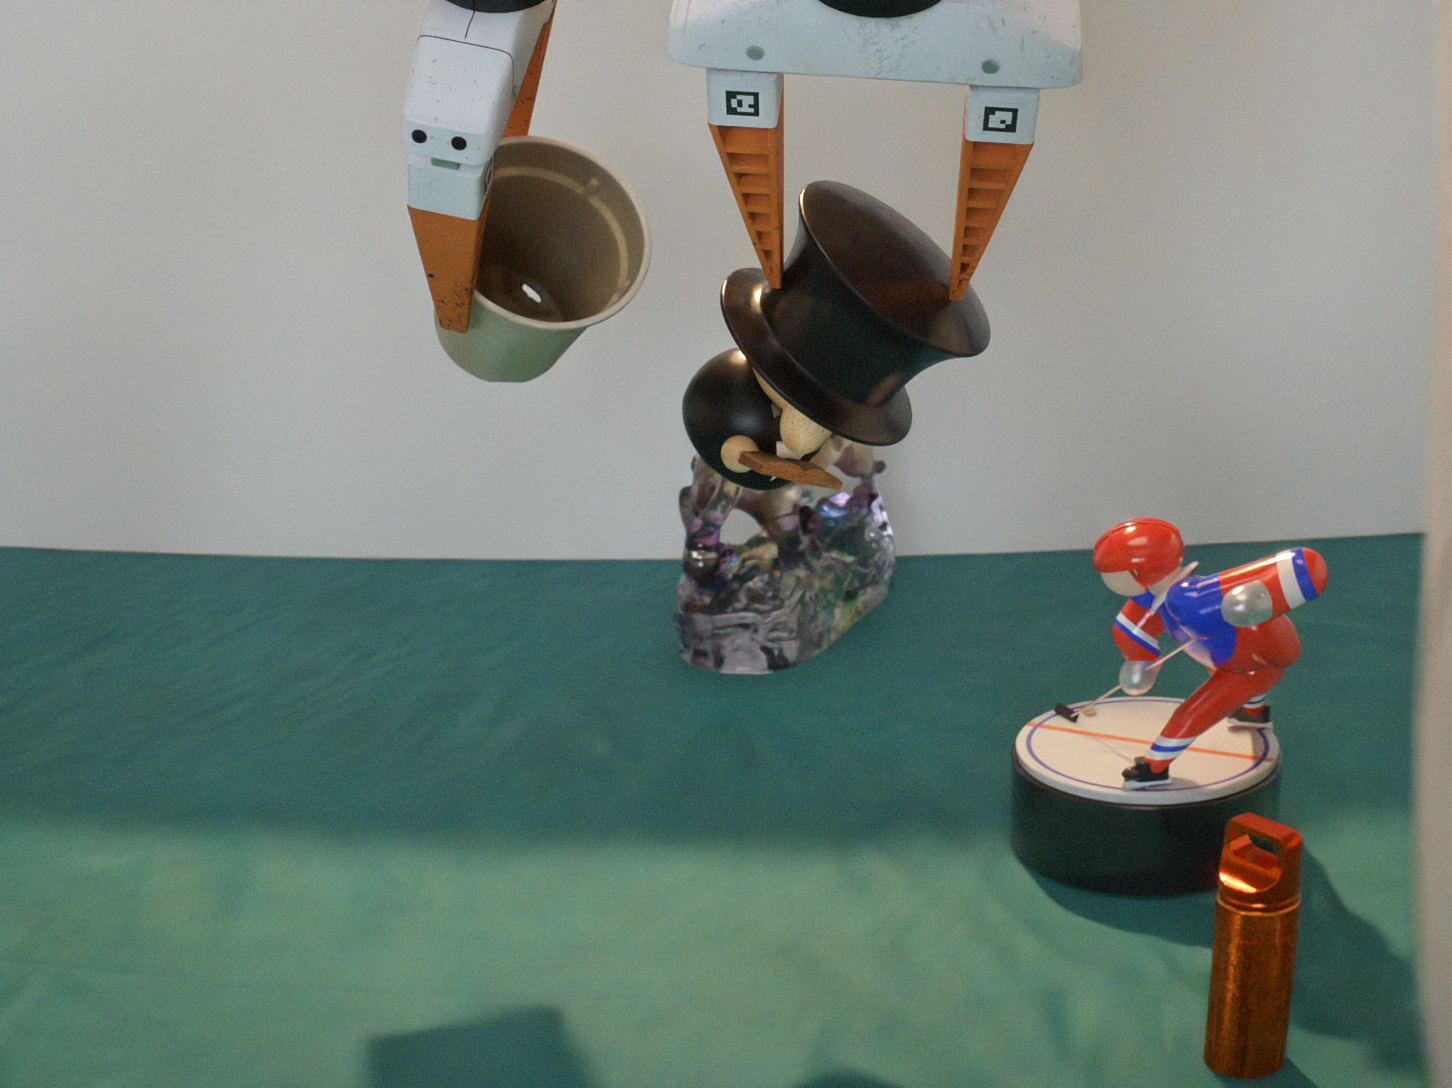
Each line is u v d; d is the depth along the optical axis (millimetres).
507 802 834
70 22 1229
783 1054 604
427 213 649
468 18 630
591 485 1253
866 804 831
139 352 1245
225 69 1232
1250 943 566
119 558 1237
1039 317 1248
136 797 819
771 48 581
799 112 1237
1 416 1247
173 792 829
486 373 785
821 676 1014
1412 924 674
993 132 604
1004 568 1221
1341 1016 606
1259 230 1245
